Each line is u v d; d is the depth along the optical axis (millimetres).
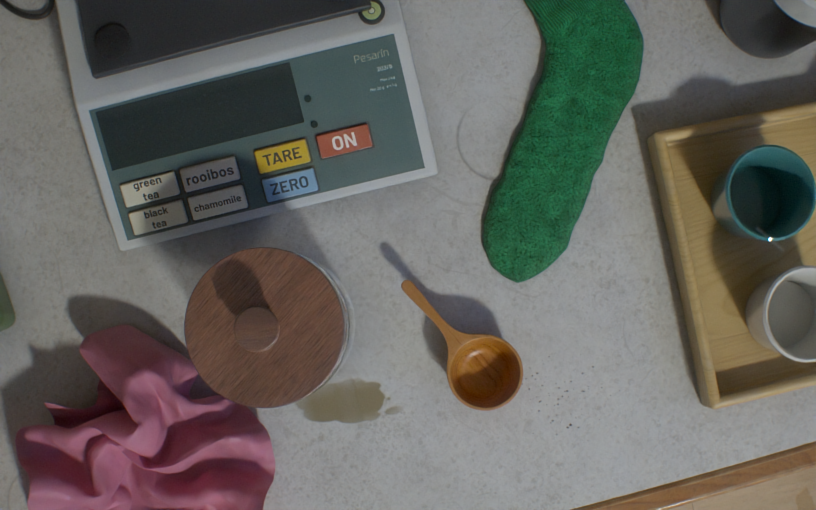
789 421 755
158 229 725
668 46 770
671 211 737
